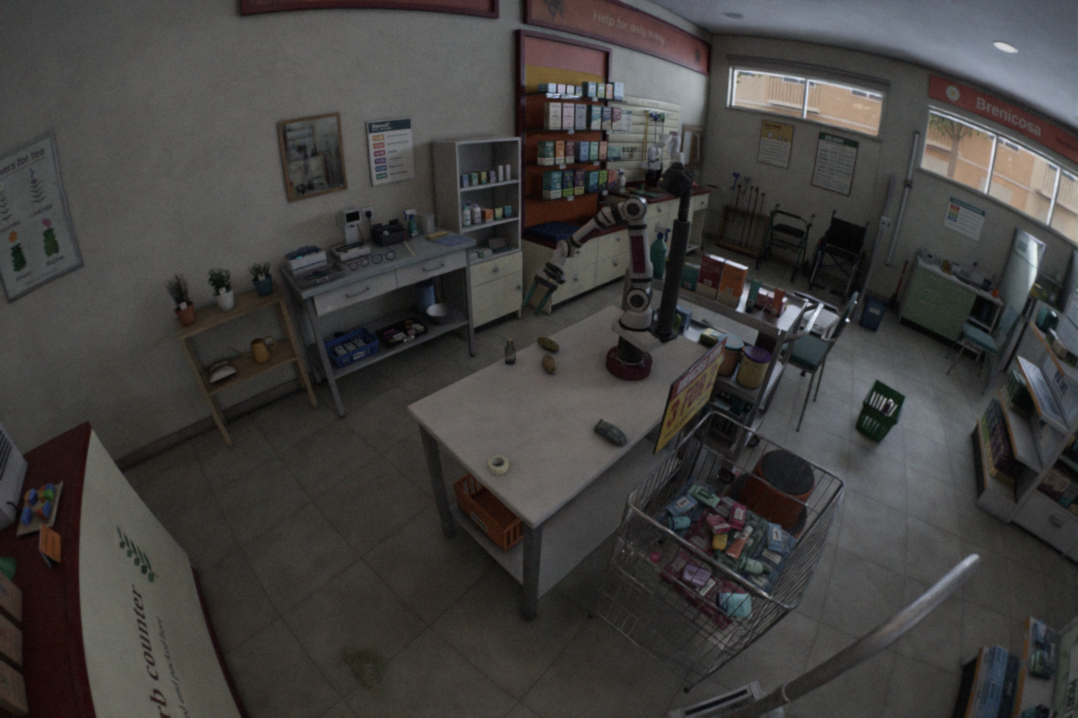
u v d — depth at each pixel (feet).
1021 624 2.278
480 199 9.935
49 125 2.991
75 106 3.232
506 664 4.007
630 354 4.654
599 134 11.774
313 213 7.296
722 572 3.466
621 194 12.613
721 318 11.390
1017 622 2.364
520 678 3.853
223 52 4.718
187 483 5.919
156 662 2.017
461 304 9.845
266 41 5.135
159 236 5.315
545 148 9.577
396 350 8.097
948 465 5.779
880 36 7.397
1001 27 2.738
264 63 5.324
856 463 6.325
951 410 7.248
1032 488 3.548
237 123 5.522
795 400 8.092
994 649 1.968
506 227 10.264
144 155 4.563
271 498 5.929
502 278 10.150
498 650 4.164
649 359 4.809
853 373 8.895
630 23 10.557
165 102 4.430
